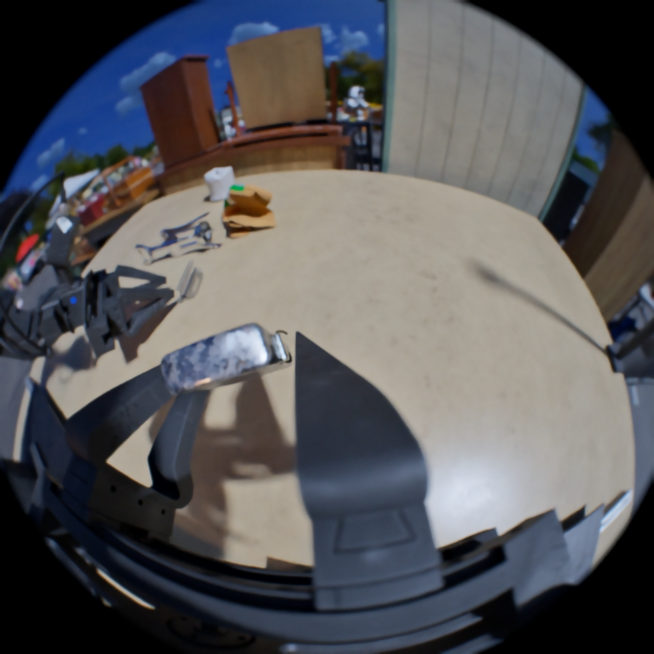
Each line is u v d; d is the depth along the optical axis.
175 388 0.050
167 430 0.064
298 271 0.261
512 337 0.201
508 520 0.097
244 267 0.271
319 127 0.454
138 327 0.177
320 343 0.207
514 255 0.290
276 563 0.099
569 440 0.122
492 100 0.233
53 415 0.116
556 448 0.122
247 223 0.301
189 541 0.100
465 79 0.213
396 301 0.232
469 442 0.148
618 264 0.357
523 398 0.161
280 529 0.118
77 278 0.116
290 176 0.471
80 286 0.116
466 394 0.172
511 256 0.287
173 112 0.350
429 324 0.215
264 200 0.328
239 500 0.130
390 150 0.487
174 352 0.052
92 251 1.160
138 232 0.408
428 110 0.343
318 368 0.058
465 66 0.175
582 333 0.195
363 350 0.202
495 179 0.449
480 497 0.118
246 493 0.134
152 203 0.546
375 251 0.279
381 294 0.237
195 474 0.139
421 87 0.285
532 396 0.161
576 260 0.590
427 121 0.374
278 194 0.402
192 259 0.294
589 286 0.566
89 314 0.124
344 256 0.274
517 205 0.485
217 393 0.181
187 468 0.062
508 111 0.237
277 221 0.333
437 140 0.417
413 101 0.331
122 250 0.367
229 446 0.155
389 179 0.447
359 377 0.050
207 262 0.285
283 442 0.159
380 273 0.255
